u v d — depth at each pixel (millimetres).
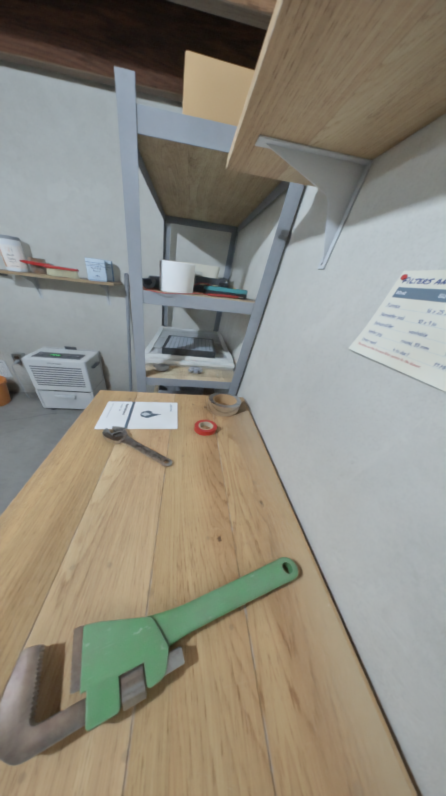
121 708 211
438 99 213
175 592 293
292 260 547
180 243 1297
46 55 811
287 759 198
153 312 1559
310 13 160
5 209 1146
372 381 286
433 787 188
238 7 583
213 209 954
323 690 235
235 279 1211
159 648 230
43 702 210
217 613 265
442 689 189
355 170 332
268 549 354
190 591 296
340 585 306
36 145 1008
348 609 290
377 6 151
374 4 150
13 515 356
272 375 601
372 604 258
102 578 298
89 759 188
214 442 571
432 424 215
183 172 646
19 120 958
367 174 329
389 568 242
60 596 277
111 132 998
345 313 347
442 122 232
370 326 295
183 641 255
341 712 223
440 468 205
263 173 396
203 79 414
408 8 150
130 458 491
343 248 366
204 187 734
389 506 249
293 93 226
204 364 963
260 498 437
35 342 1649
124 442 520
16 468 1248
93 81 904
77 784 178
